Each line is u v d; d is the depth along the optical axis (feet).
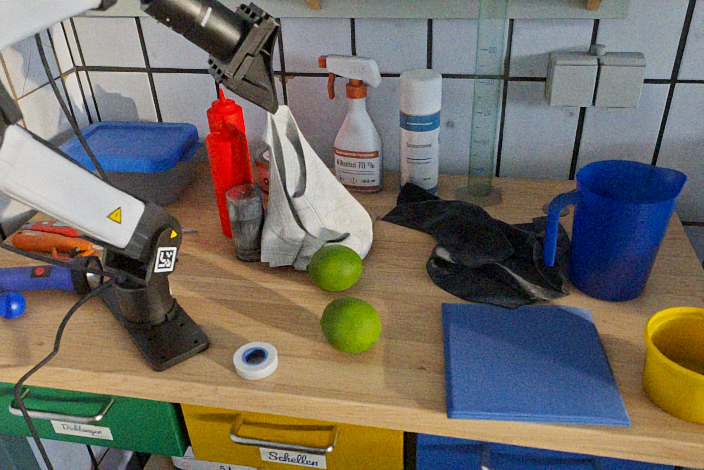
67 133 3.708
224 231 3.094
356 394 2.185
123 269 2.444
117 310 2.587
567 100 3.107
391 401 2.152
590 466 2.267
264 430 2.509
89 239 2.307
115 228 2.193
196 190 3.549
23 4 1.736
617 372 2.228
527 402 2.078
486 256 2.833
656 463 2.197
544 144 3.440
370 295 2.661
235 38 2.366
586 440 2.038
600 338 2.381
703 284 2.639
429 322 2.497
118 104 3.812
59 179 1.963
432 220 3.097
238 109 3.164
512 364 2.230
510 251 2.801
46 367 2.368
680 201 3.470
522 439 2.092
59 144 3.644
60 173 1.961
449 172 3.639
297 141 2.839
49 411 2.531
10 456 3.003
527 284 2.633
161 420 2.600
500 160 3.545
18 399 2.329
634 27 3.041
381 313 2.556
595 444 2.040
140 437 2.691
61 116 3.645
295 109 3.607
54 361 2.390
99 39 3.605
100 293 2.692
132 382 2.317
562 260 2.694
